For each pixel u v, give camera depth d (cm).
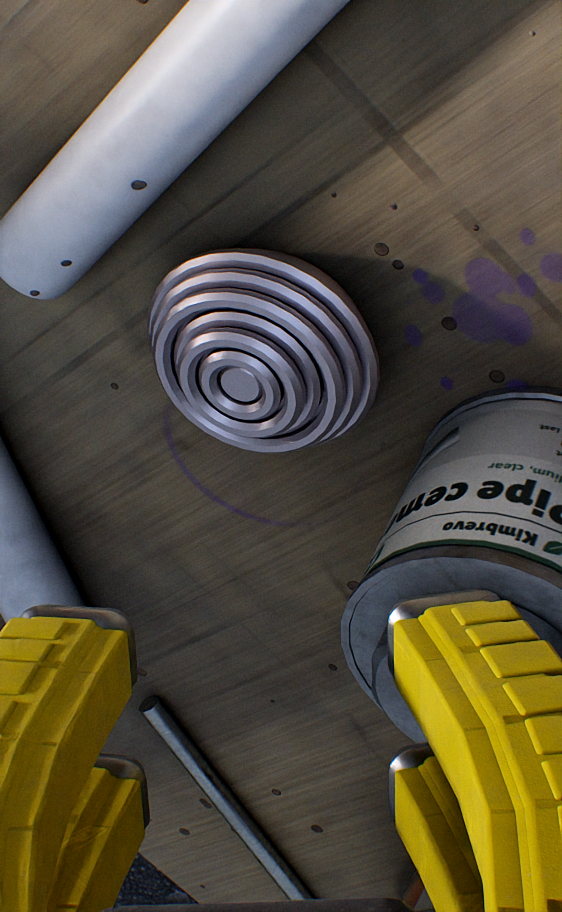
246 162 40.3
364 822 57.2
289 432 42.0
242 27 34.7
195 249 42.7
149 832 62.9
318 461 46.3
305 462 46.5
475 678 24.0
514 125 36.9
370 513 46.9
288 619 51.3
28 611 26.6
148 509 50.2
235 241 42.1
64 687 24.3
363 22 36.6
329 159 39.4
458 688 23.9
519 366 41.5
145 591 53.0
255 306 39.4
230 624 52.5
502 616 25.8
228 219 41.7
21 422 49.7
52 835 21.8
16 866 20.0
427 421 43.8
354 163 39.2
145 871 235.2
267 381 40.2
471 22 35.6
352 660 40.5
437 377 42.7
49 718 23.5
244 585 51.0
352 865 59.3
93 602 54.4
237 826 58.9
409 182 39.0
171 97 36.6
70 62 40.2
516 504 38.1
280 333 39.8
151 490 49.6
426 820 25.8
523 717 22.9
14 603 51.6
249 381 40.7
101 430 48.6
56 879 24.5
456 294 40.7
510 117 36.8
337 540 48.1
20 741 22.7
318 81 38.0
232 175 40.7
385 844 57.7
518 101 36.5
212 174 40.9
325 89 38.1
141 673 56.1
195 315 41.0
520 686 23.6
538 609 37.1
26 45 40.3
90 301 45.3
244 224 41.6
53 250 41.0
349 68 37.5
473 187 38.4
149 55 36.9
